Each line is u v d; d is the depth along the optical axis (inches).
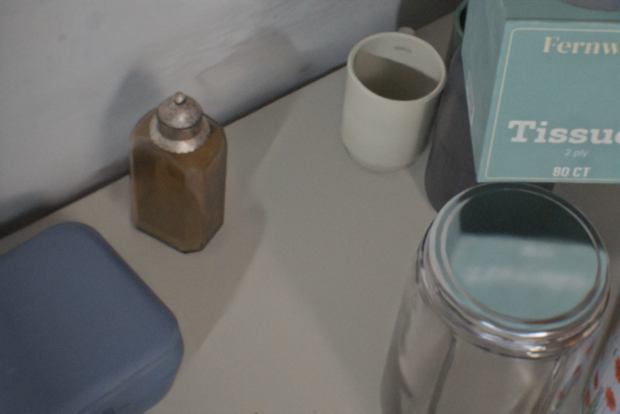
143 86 35.48
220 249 35.78
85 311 30.33
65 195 36.41
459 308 26.31
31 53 31.26
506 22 23.73
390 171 38.66
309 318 34.69
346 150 38.87
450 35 39.68
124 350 29.78
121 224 35.80
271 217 36.88
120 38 33.31
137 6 32.91
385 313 35.22
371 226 37.28
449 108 34.80
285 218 36.94
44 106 33.01
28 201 35.35
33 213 35.91
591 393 32.35
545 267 27.29
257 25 37.42
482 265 27.04
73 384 28.95
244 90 39.36
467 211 28.01
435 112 37.51
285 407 32.68
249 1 36.30
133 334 30.12
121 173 37.68
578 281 27.18
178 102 31.98
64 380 28.98
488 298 26.46
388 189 38.38
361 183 38.36
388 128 36.81
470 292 26.49
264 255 35.90
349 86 36.78
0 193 34.21
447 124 35.17
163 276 34.83
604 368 31.39
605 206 39.40
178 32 34.92
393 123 36.62
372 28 42.36
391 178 38.70
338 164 38.73
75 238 31.74
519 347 26.39
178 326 30.77
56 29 31.31
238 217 36.67
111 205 36.20
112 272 31.23
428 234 28.07
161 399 32.00
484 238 27.56
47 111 33.24
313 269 35.85
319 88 40.84
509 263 27.20
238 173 37.82
